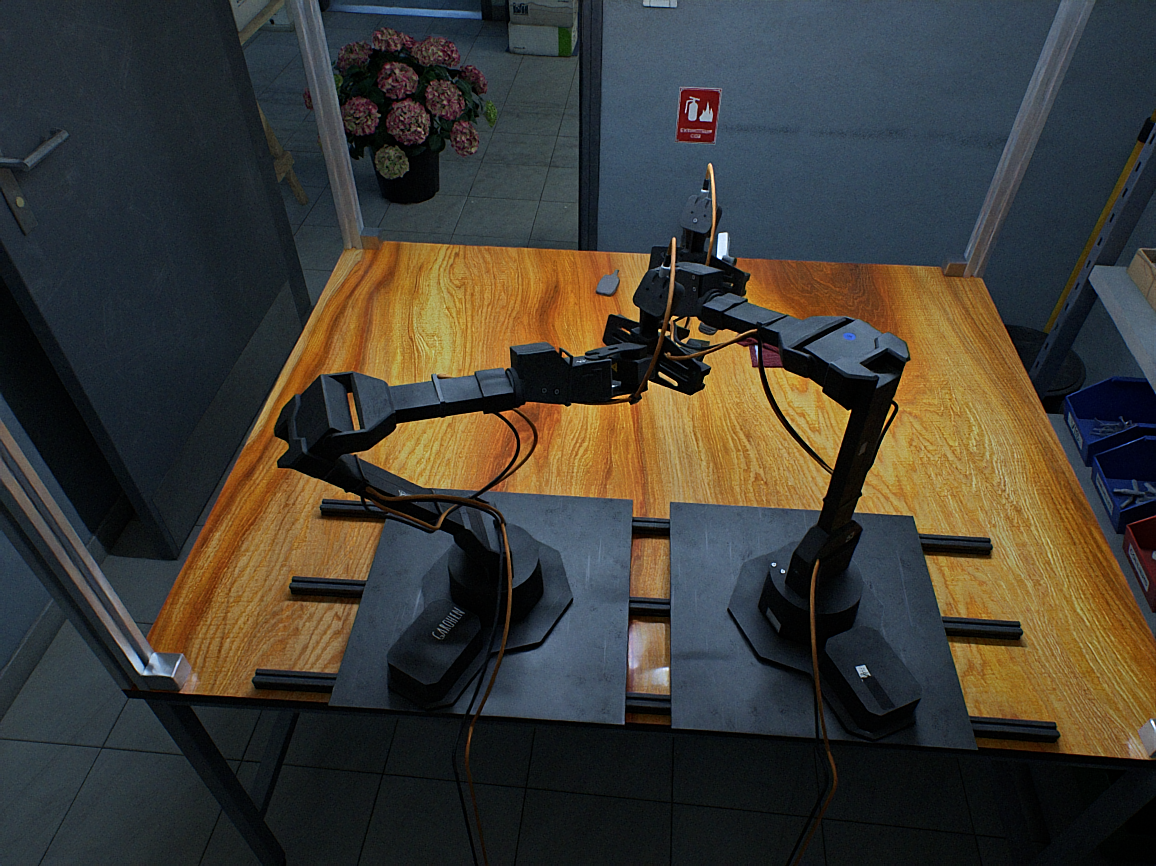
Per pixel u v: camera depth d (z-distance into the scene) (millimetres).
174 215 2019
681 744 1819
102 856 1645
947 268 1826
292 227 3305
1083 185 2260
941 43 2046
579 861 1647
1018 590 1249
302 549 1284
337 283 1790
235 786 1389
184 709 1207
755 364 1608
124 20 1787
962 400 1550
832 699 1080
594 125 2256
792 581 1103
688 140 2270
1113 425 1820
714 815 1713
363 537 1302
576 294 1774
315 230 3293
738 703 1084
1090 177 2244
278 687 1112
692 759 1796
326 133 1700
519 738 1823
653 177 2355
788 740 1099
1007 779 1557
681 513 1311
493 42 4739
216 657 1151
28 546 906
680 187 2369
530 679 1104
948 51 2058
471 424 1486
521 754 1798
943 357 1639
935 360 1632
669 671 1145
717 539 1275
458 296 1763
